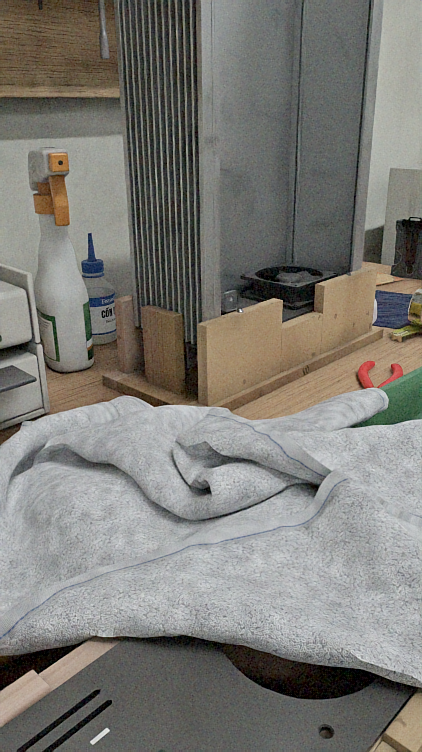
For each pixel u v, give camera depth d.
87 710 0.235
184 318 0.576
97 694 0.257
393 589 0.272
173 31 0.490
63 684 0.246
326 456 0.376
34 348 0.557
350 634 0.250
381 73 1.206
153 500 0.371
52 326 0.656
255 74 0.656
